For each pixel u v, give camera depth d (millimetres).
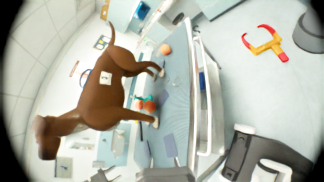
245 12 869
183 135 308
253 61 738
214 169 399
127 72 491
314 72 244
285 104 420
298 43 340
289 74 427
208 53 838
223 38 1134
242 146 491
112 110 309
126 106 1780
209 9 1149
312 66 258
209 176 348
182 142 299
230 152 553
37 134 113
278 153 294
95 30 1589
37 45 516
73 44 1231
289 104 392
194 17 1787
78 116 239
